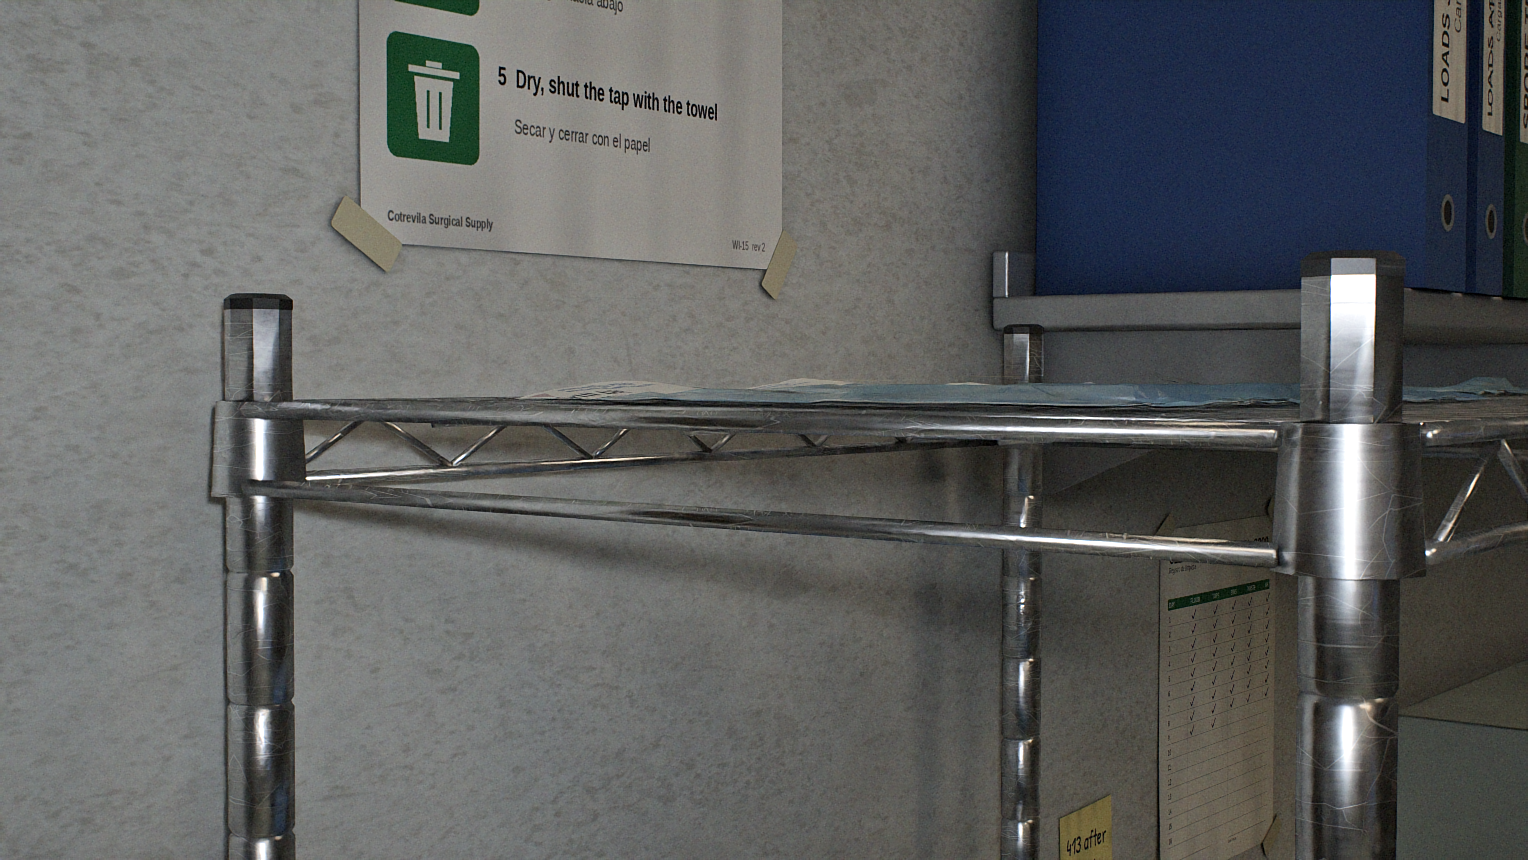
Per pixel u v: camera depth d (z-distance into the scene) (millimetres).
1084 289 1216
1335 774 438
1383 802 439
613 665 955
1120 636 1385
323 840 813
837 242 1098
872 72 1121
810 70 1073
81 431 718
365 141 820
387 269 831
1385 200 1087
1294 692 1641
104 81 722
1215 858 1518
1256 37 1136
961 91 1199
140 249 736
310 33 798
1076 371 1252
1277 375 1164
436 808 863
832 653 1103
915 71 1157
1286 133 1125
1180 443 456
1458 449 1000
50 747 711
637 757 971
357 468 765
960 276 1203
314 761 808
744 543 1036
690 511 555
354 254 819
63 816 716
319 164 803
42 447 705
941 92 1180
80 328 717
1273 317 1105
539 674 914
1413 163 1076
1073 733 1333
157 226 742
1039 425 480
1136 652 1405
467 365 872
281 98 787
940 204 1182
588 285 934
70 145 712
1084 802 1348
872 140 1123
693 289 997
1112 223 1202
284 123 788
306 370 800
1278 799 1619
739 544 1033
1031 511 1142
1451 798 1673
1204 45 1158
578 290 929
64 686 715
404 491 636
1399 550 431
